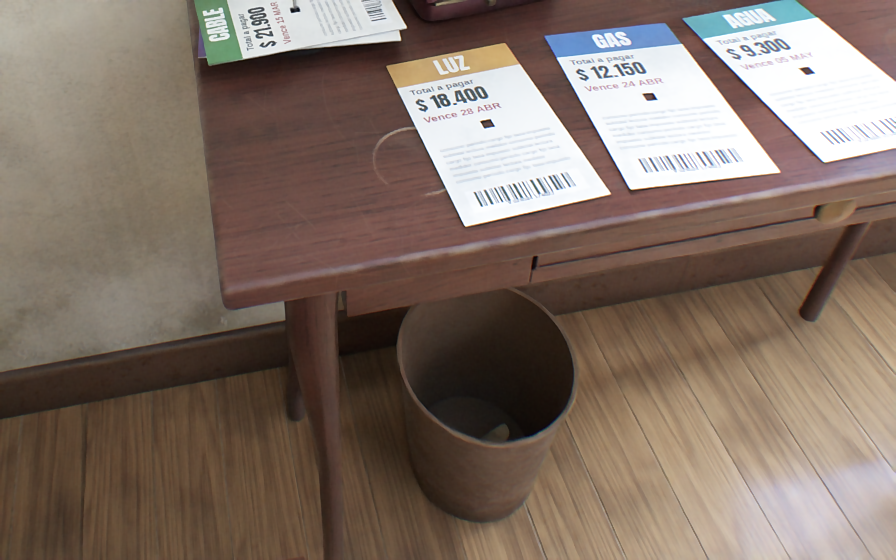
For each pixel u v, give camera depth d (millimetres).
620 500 1118
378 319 1272
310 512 1133
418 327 1112
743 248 1317
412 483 1154
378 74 682
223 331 1252
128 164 1018
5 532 1140
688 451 1162
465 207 565
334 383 711
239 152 623
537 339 1099
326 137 629
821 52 664
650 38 693
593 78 659
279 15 726
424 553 1084
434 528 1107
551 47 692
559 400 1055
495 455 962
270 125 643
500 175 585
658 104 631
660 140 601
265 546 1104
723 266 1337
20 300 1137
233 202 584
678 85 646
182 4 892
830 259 1219
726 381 1238
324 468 822
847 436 1164
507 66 677
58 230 1067
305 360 675
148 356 1237
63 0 865
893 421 1176
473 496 1051
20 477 1198
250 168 609
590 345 1299
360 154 612
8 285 1115
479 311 1137
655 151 593
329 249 547
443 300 1118
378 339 1304
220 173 607
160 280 1159
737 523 1087
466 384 1228
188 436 1228
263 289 531
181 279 1165
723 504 1106
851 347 1267
